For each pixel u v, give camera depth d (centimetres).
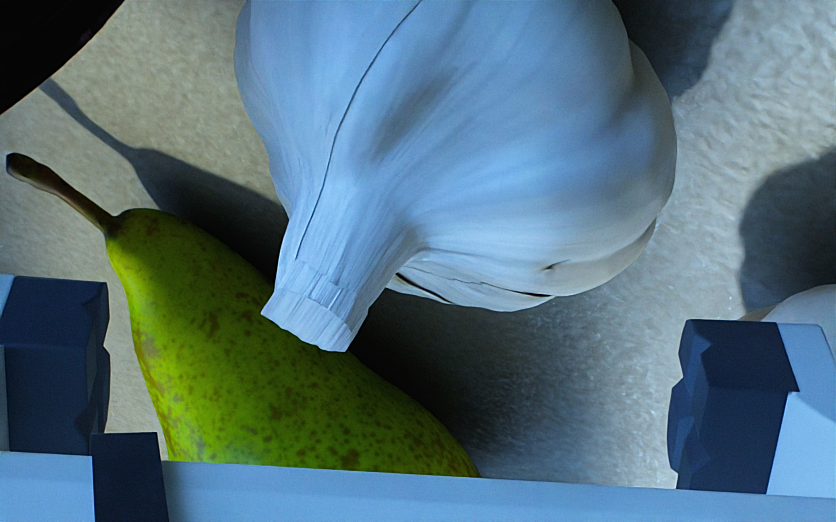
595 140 22.7
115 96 30.7
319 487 15.4
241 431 31.5
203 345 31.4
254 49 23.4
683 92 25.4
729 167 26.3
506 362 32.4
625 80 22.7
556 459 34.3
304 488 15.4
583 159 22.6
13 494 15.0
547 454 34.3
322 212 22.8
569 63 22.3
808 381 19.3
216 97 29.7
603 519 15.3
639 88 23.0
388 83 22.1
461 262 23.7
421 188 22.8
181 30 28.7
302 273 22.4
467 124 22.5
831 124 24.8
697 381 19.7
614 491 15.8
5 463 15.4
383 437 31.7
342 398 31.8
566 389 32.4
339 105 22.2
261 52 23.2
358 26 22.0
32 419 19.2
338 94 22.2
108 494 14.6
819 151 25.3
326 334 22.7
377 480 15.7
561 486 15.8
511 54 22.1
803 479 19.2
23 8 21.0
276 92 23.0
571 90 22.4
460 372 33.3
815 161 25.5
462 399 34.0
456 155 22.7
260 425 31.4
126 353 37.6
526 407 33.3
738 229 27.2
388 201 22.8
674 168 23.8
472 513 15.3
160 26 28.8
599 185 22.8
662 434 32.3
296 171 23.1
